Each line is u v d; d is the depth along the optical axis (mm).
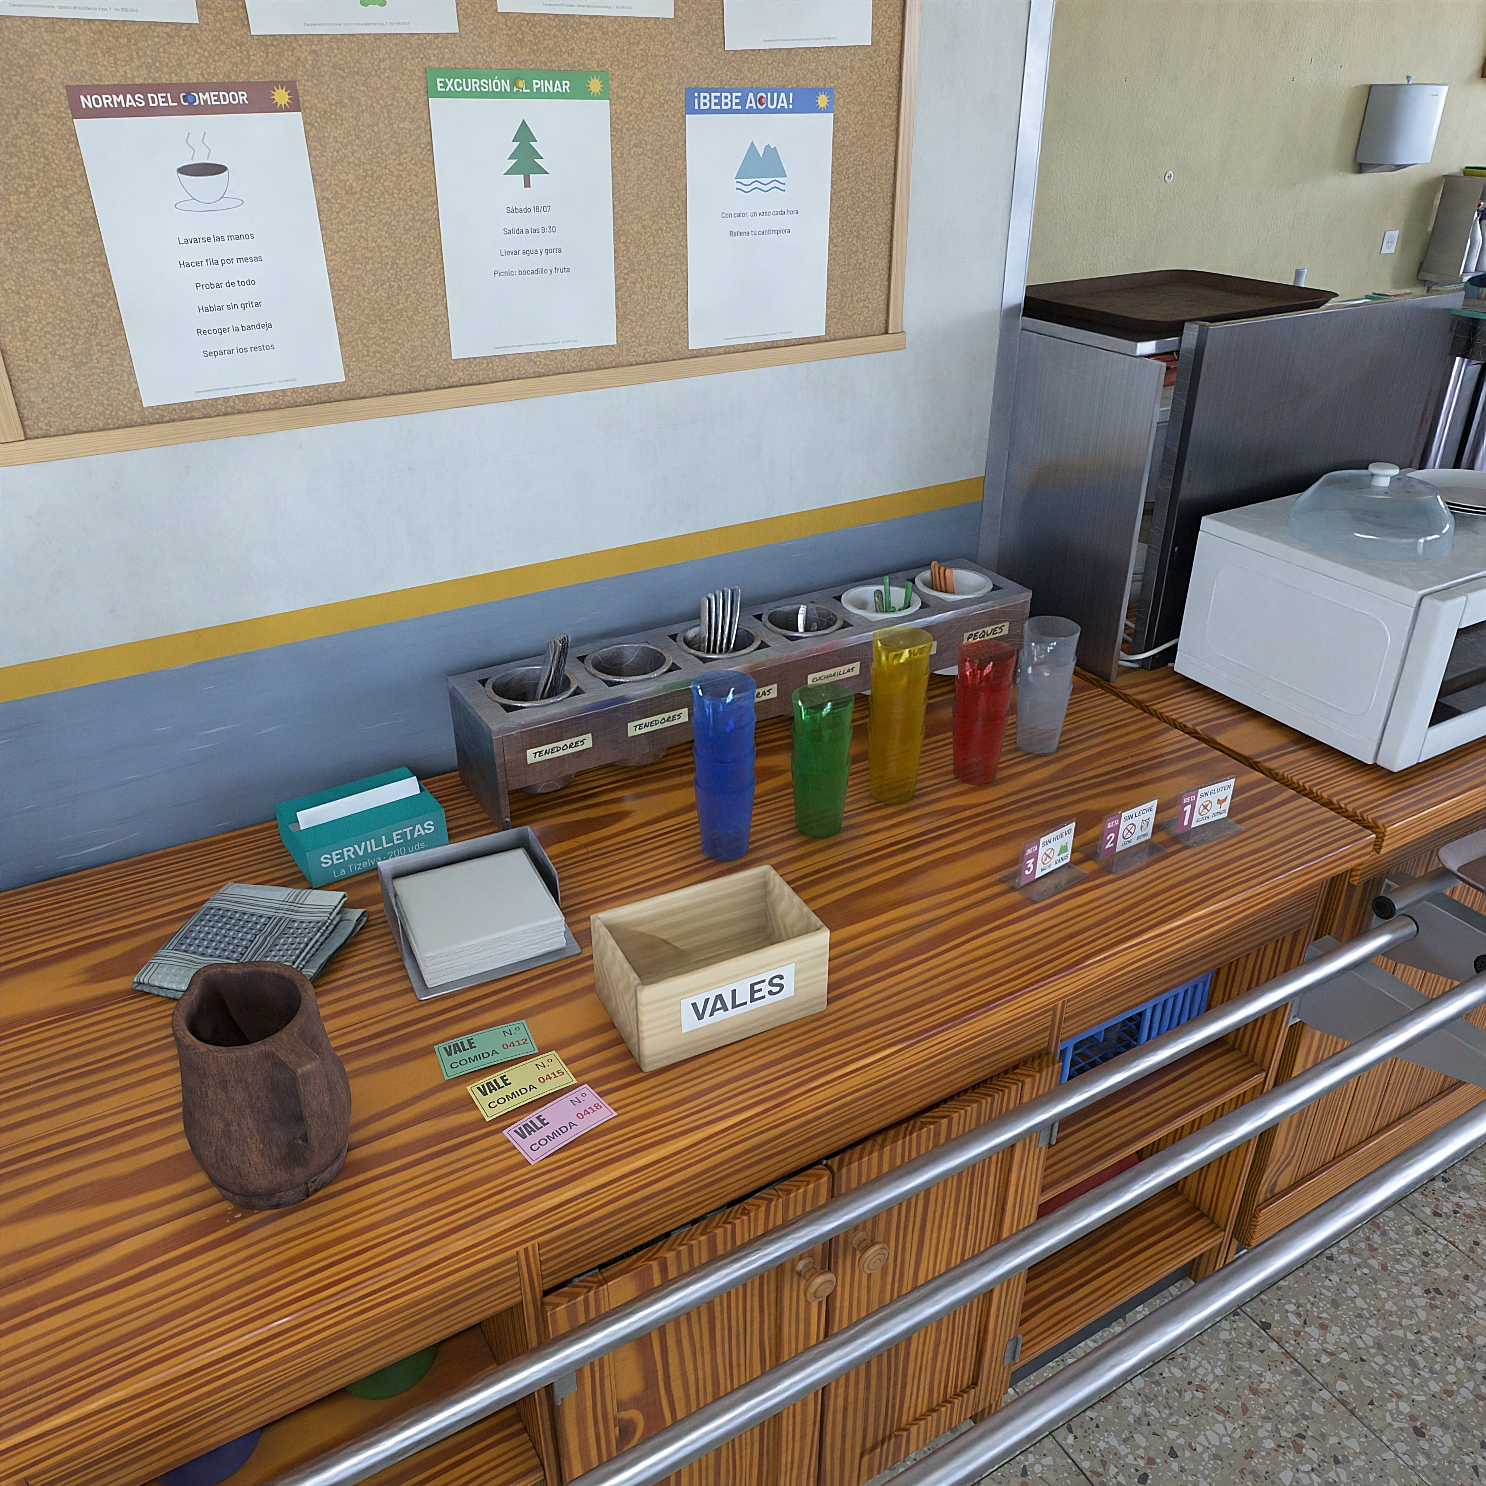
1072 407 1815
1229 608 1780
